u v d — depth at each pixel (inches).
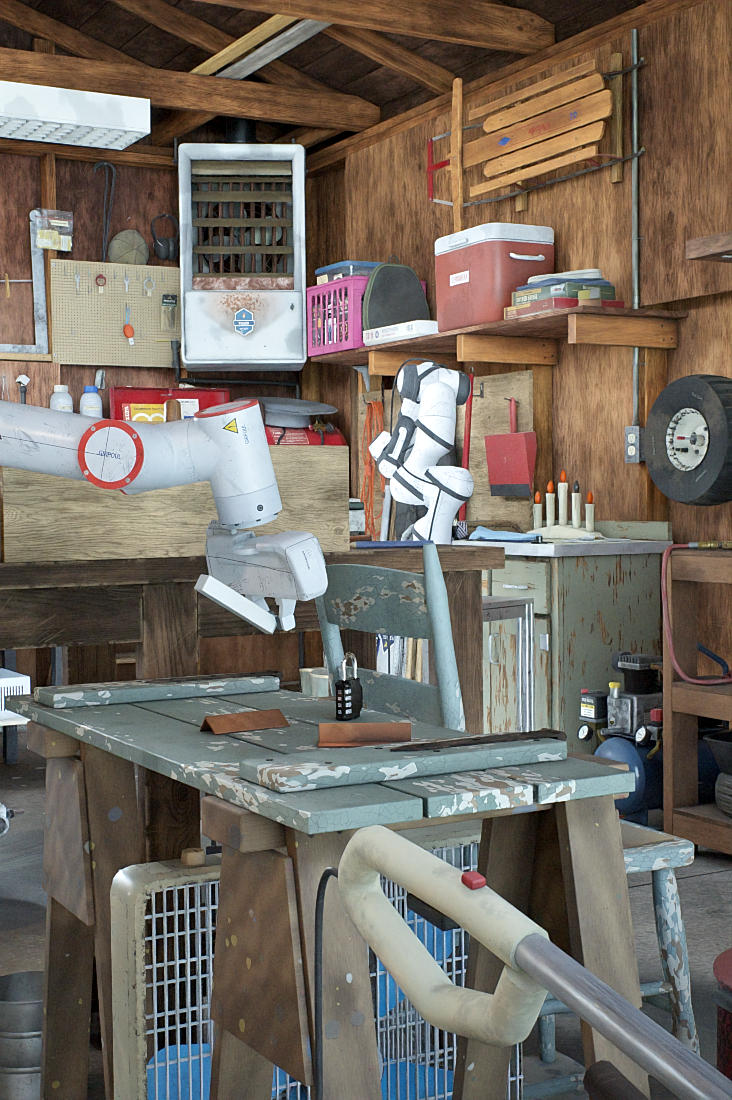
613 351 194.22
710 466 164.96
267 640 268.75
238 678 81.12
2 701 191.99
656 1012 107.35
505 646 180.53
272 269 247.17
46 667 243.08
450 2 194.67
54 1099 82.37
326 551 93.45
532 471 201.37
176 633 89.69
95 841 73.21
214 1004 58.92
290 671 271.16
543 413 205.47
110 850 73.48
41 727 74.49
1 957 122.08
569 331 176.66
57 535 85.03
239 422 69.62
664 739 153.18
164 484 71.10
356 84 238.35
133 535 87.24
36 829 169.34
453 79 225.05
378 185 238.76
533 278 188.25
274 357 240.37
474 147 202.14
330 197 261.30
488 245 191.22
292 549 69.32
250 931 55.94
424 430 168.87
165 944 64.32
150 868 66.13
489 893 38.67
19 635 85.04
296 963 53.01
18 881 146.29
